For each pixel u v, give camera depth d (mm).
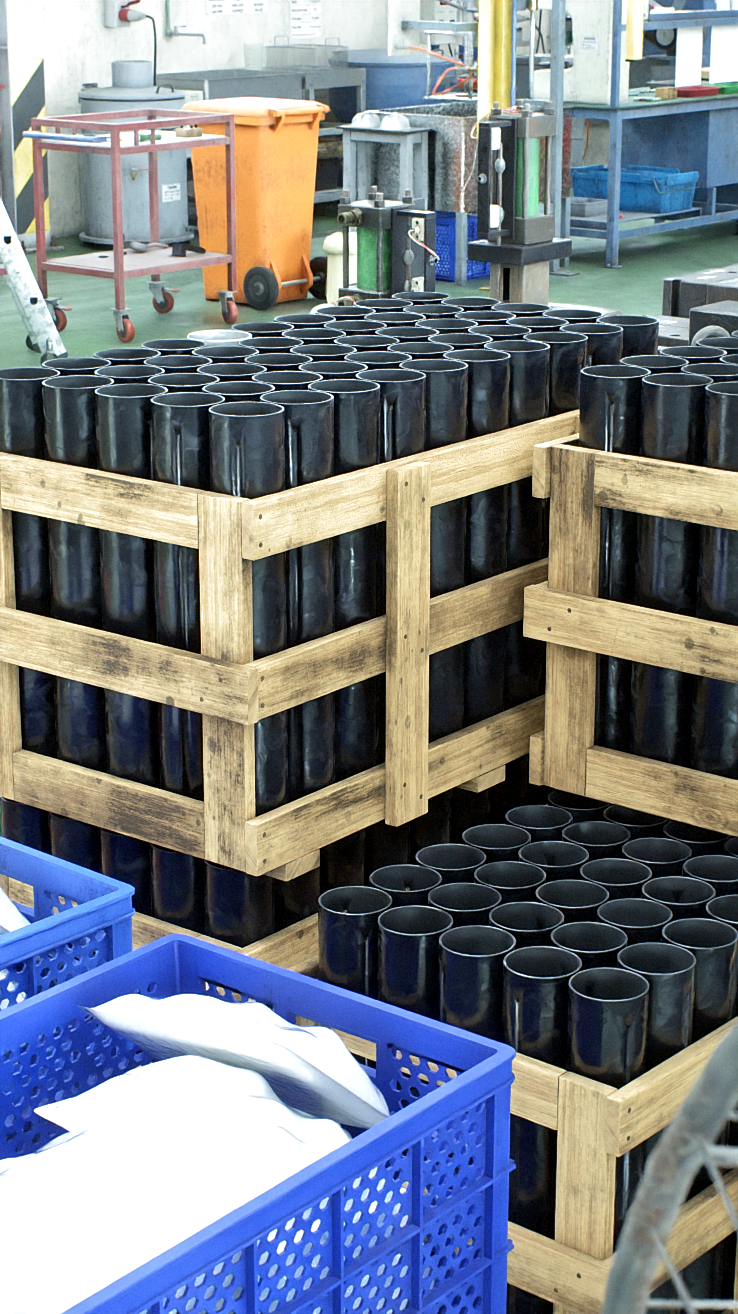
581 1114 2452
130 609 2758
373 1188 2027
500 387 2925
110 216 12927
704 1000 2575
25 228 12875
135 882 2885
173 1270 1824
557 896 2741
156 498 2651
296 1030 2154
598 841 2921
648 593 2834
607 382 2806
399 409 2787
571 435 2904
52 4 13146
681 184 12806
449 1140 2106
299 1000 2299
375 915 2651
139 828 2791
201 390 2758
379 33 15269
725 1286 2752
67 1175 1893
